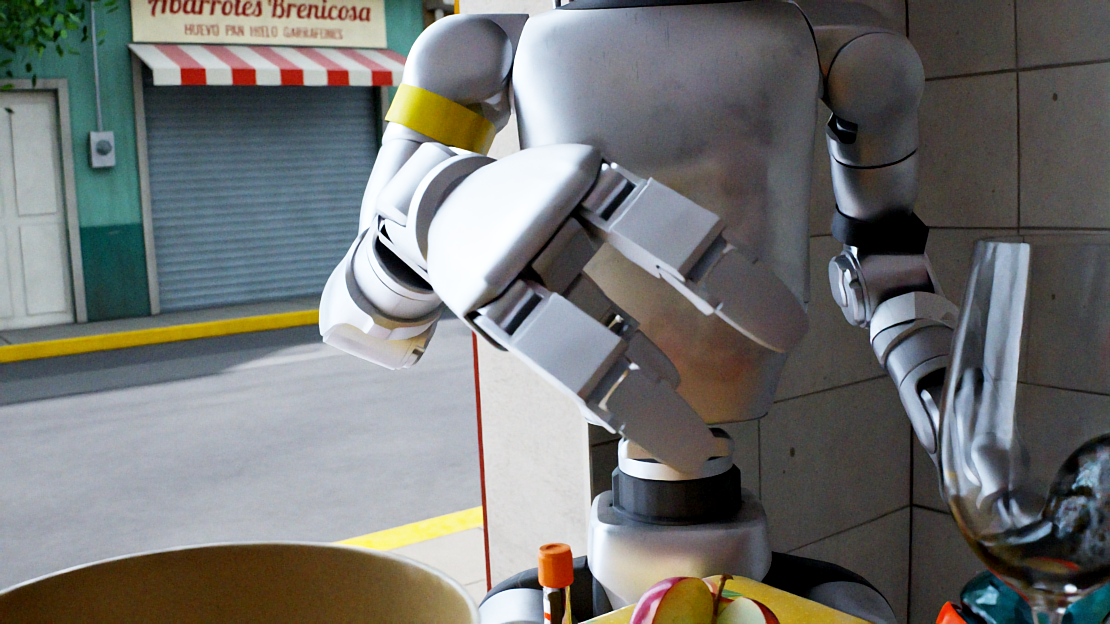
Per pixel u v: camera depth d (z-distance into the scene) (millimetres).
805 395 1325
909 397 731
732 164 656
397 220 479
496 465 1278
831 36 677
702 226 370
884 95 692
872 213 761
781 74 660
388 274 557
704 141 654
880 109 699
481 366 1281
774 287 373
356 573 395
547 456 1184
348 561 396
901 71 683
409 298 570
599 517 746
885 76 684
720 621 477
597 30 674
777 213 670
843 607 708
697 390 691
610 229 383
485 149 729
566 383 362
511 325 390
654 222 377
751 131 656
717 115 654
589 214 395
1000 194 1315
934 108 1381
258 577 403
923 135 1400
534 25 694
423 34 704
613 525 727
